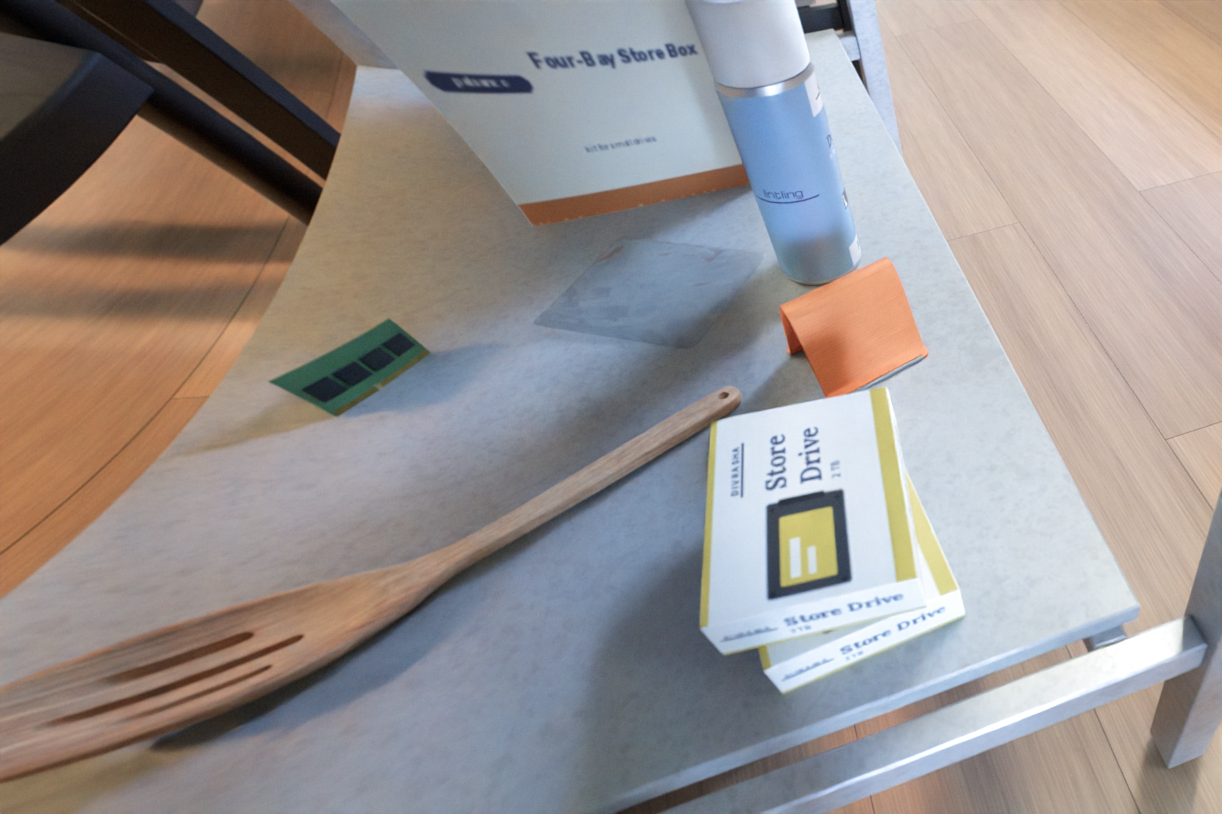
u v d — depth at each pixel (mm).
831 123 739
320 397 489
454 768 344
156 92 763
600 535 424
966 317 532
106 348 909
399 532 434
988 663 363
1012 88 1301
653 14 553
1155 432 766
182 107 770
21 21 737
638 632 382
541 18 544
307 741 361
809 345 463
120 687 375
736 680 363
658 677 366
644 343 533
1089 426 776
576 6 542
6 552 746
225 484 463
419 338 549
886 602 336
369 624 380
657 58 573
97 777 365
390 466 467
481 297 580
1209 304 893
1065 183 1087
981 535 410
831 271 558
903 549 336
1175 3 1519
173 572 426
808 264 548
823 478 365
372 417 496
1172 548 674
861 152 697
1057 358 846
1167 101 1238
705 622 317
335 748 357
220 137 782
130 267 999
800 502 357
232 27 1407
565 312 563
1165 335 861
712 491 364
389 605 386
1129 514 701
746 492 362
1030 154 1147
